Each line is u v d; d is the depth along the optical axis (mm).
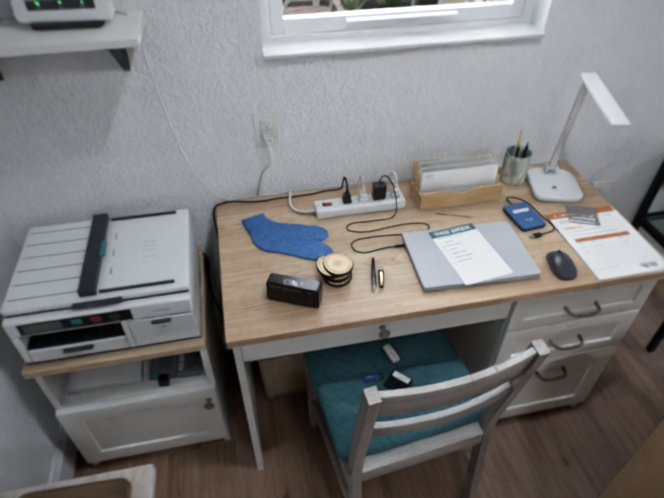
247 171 1585
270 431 1847
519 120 1668
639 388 1980
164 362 1573
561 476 1729
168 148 1480
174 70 1339
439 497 1678
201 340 1424
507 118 1653
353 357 1544
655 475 1121
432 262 1383
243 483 1710
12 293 1300
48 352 1341
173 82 1359
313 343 1331
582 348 1608
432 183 1558
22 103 1315
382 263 1406
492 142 1704
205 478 1722
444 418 1163
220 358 1879
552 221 1536
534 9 1505
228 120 1461
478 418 1420
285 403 1930
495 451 1793
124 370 1582
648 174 1955
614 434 1841
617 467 1752
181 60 1326
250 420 1527
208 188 1559
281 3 1363
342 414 1410
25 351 1326
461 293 1325
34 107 1328
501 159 1760
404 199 1569
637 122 1775
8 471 1350
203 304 1523
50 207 1528
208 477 1725
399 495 1682
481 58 1495
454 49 1460
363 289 1335
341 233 1499
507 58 1512
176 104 1400
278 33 1412
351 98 1494
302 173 1631
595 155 1836
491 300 1313
